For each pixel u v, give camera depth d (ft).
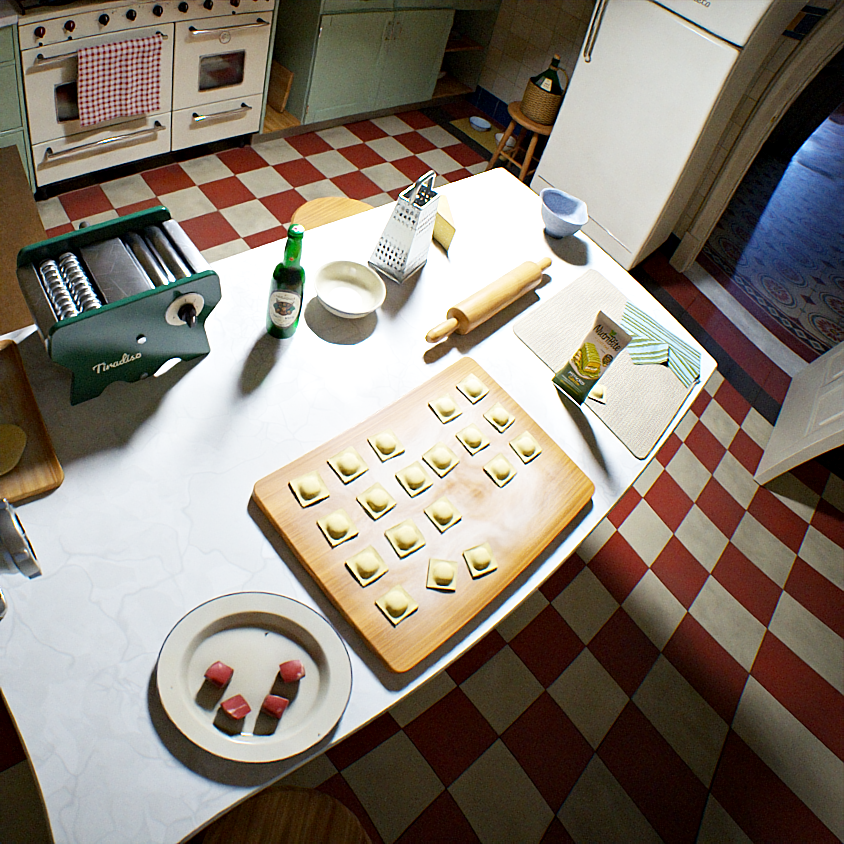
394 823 3.160
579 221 4.159
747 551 4.875
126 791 1.533
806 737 3.761
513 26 10.299
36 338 3.077
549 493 2.586
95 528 2.362
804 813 3.457
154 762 1.627
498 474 2.636
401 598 2.154
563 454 2.760
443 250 3.970
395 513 2.490
